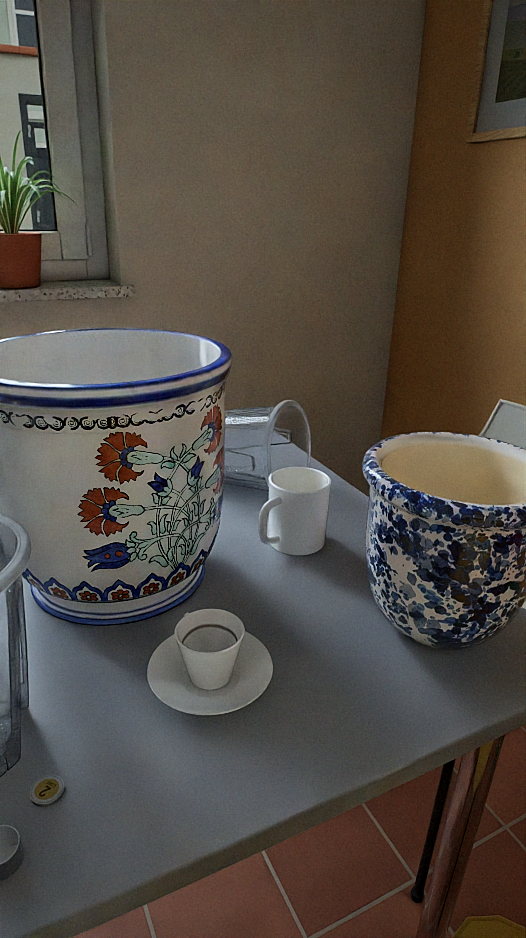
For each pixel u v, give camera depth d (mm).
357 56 1539
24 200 1330
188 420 552
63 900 369
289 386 1836
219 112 1441
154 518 564
